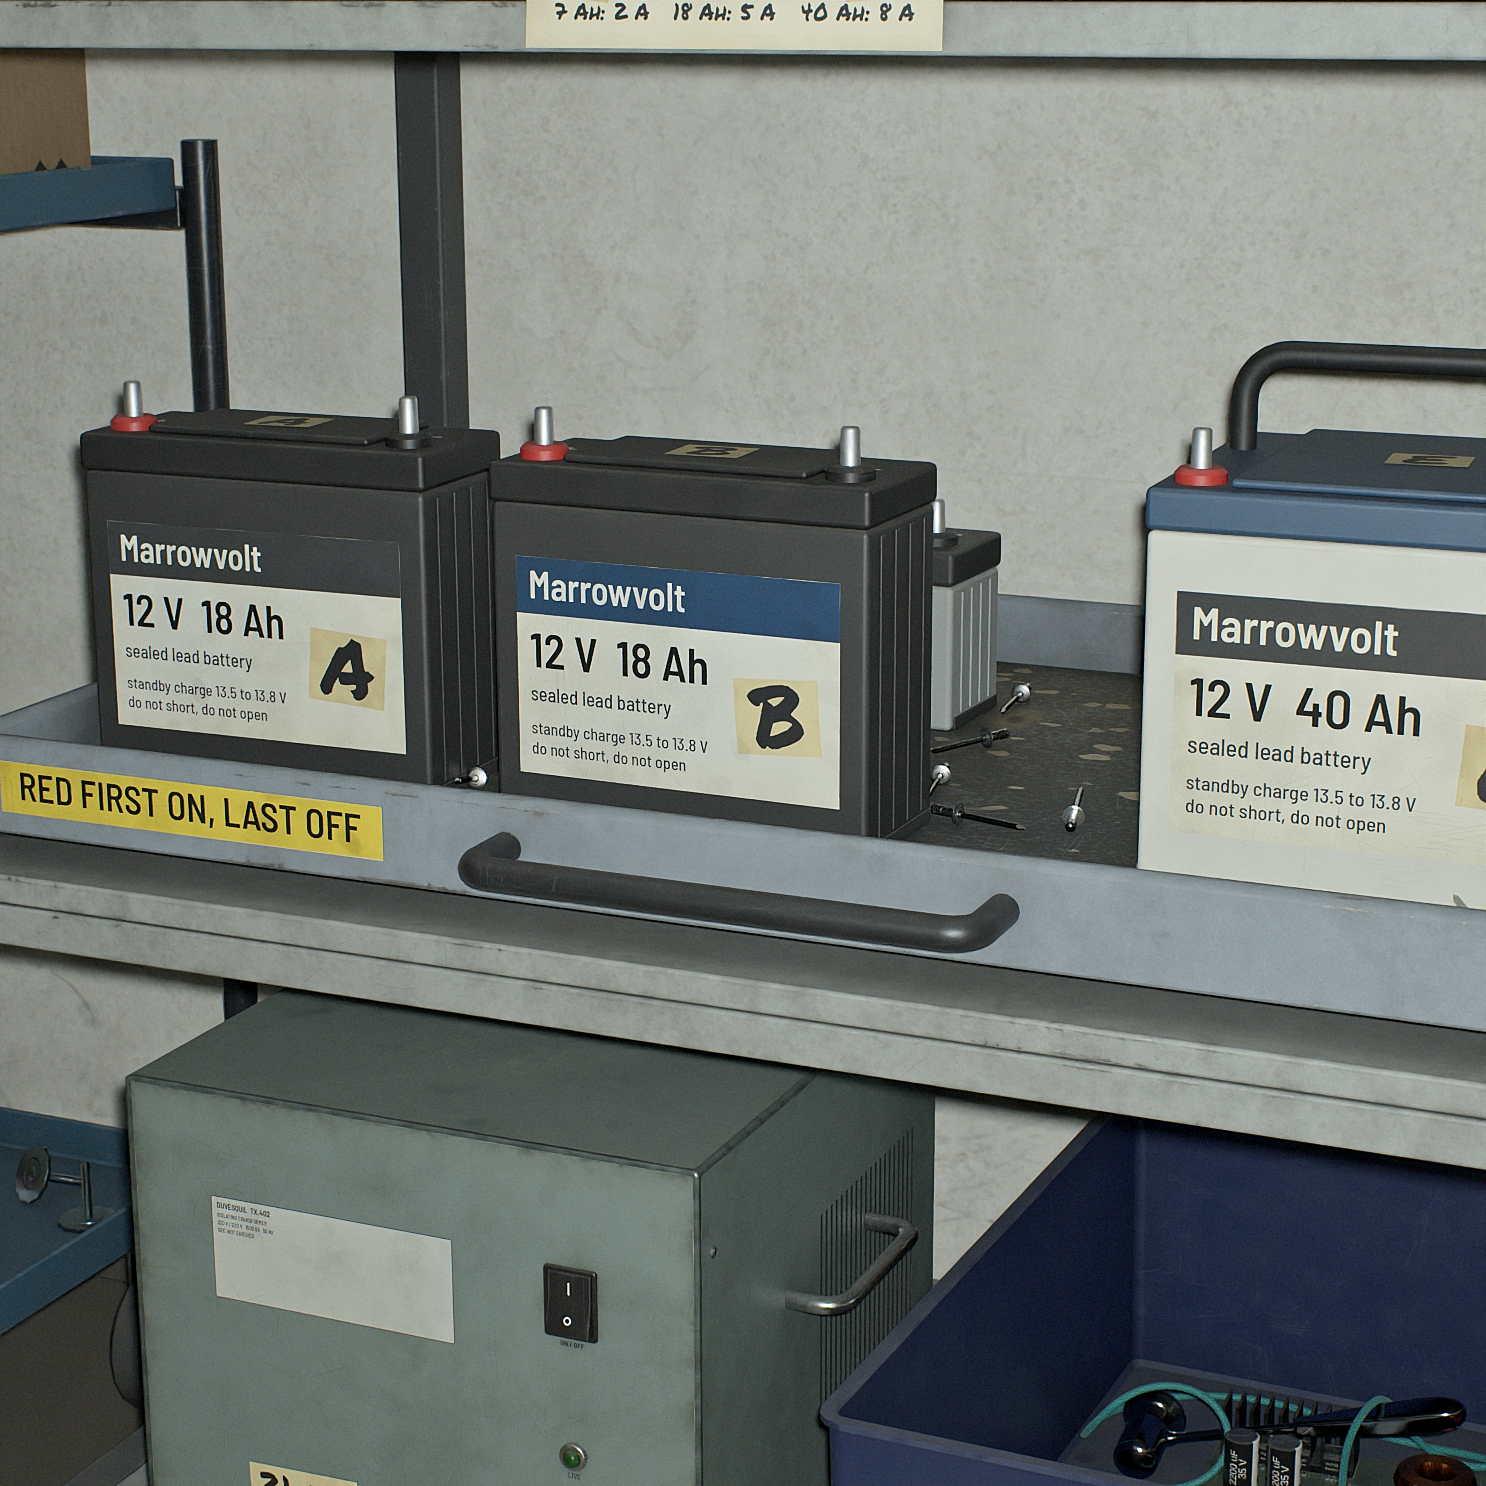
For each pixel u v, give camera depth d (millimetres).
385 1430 1411
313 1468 1434
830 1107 1446
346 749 1392
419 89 1762
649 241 1771
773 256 1741
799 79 1710
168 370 1930
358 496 1358
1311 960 1128
